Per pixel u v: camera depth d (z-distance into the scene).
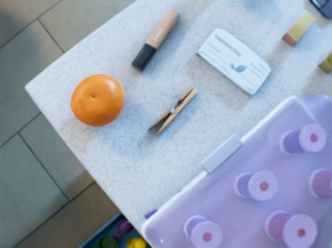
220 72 0.443
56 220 1.175
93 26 1.277
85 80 0.388
